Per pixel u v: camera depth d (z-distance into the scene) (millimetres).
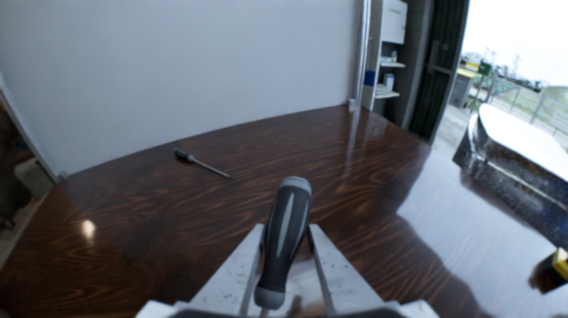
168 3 445
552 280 157
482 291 218
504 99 5178
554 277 154
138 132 647
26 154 680
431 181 500
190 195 486
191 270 313
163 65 563
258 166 588
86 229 346
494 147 465
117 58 461
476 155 534
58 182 499
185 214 431
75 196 444
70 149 507
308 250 360
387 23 1426
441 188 472
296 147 669
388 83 1941
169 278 291
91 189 482
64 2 247
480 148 533
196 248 356
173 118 692
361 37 783
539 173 334
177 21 497
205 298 61
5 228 746
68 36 316
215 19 552
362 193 482
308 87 875
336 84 925
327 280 79
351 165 580
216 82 693
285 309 263
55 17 253
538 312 129
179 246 355
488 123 569
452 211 399
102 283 244
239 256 100
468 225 354
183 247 355
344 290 70
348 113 912
